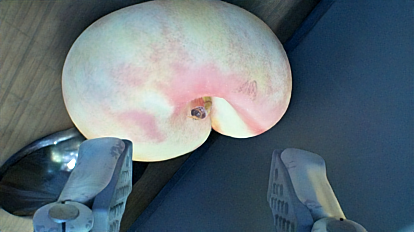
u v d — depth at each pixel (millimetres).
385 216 192
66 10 189
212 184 259
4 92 208
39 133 235
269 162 233
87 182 133
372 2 200
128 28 178
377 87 197
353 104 204
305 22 239
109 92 179
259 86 190
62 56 205
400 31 191
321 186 141
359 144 201
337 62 210
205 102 205
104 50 177
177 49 177
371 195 197
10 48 193
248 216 241
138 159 207
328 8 214
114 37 178
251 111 195
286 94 201
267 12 229
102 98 180
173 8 184
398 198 189
